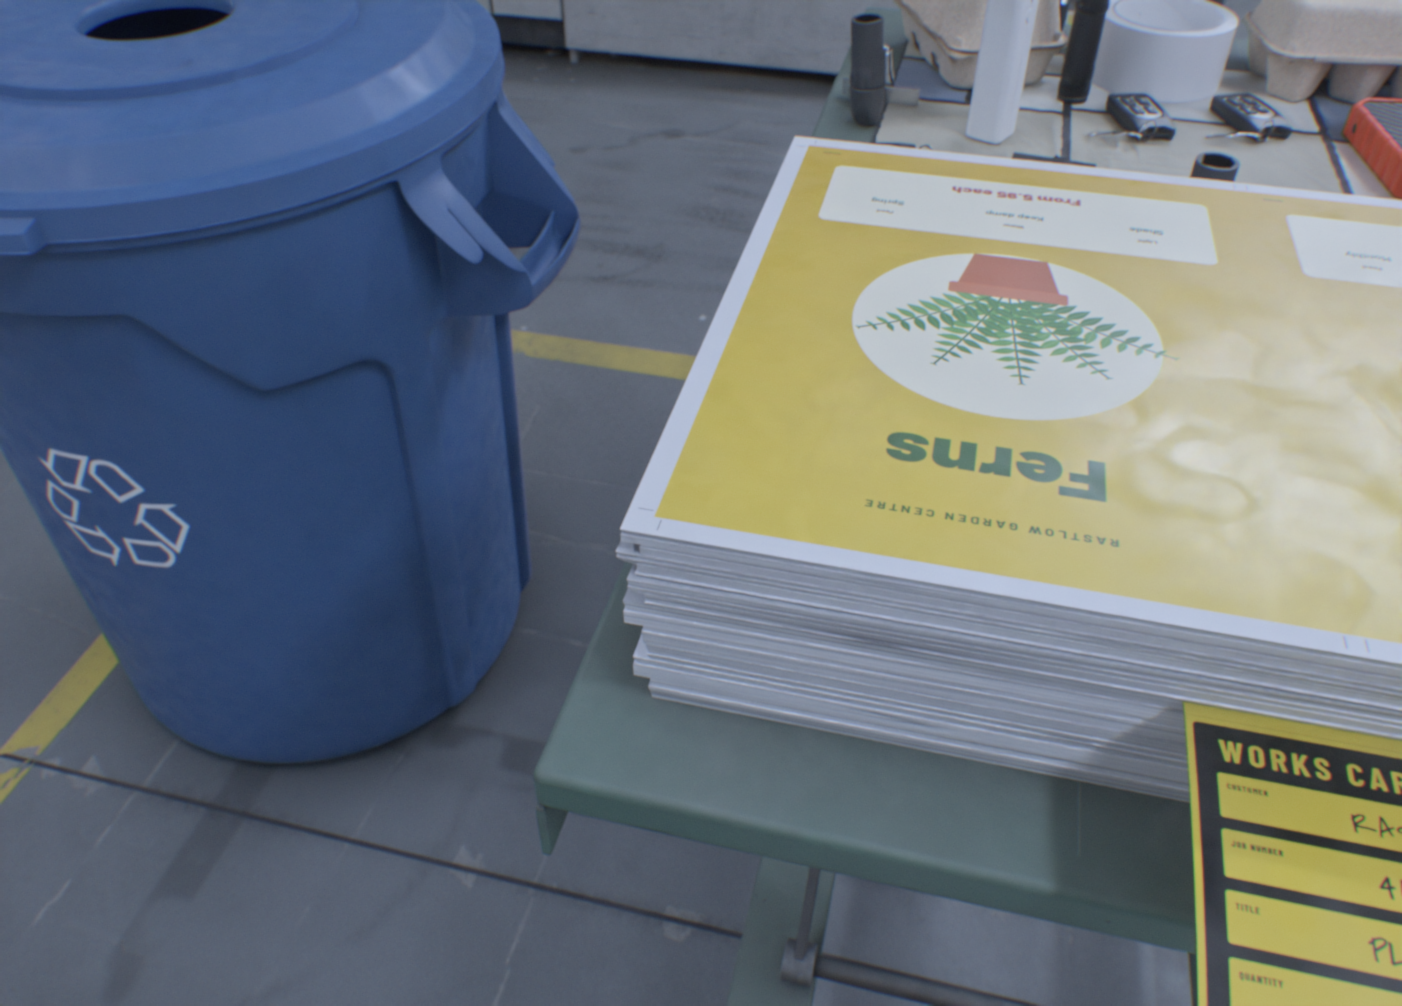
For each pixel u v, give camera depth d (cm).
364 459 104.8
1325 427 41.5
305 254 88.2
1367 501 38.4
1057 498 38.4
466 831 122.8
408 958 111.9
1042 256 51.0
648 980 110.3
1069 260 50.7
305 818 123.9
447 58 96.6
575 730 41.3
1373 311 47.5
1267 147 79.2
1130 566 36.0
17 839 121.8
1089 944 113.1
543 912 115.7
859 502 38.3
